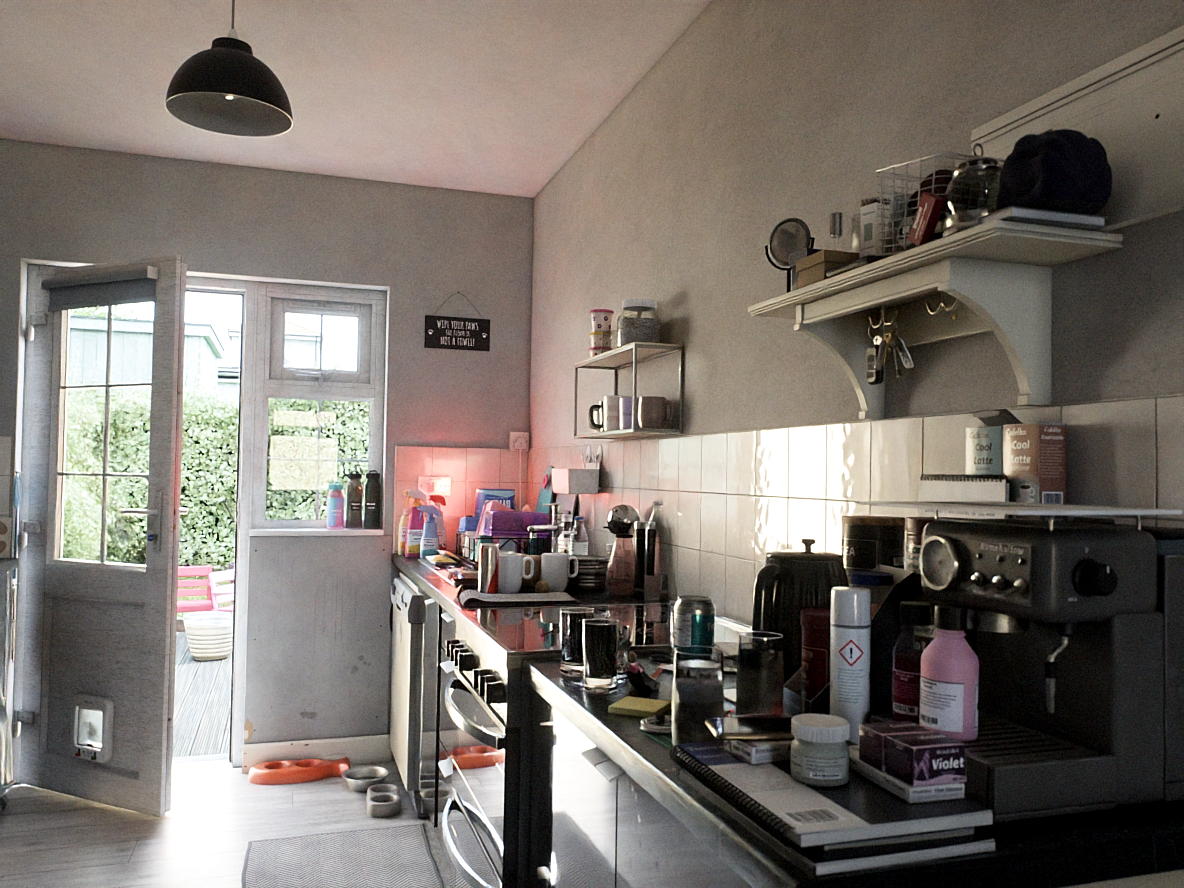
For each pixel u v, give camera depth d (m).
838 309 1.606
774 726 1.130
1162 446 1.197
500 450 4.334
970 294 1.341
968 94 1.570
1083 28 1.344
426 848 3.185
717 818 1.016
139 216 3.888
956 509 1.054
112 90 3.239
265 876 2.948
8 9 2.678
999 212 1.217
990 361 1.505
